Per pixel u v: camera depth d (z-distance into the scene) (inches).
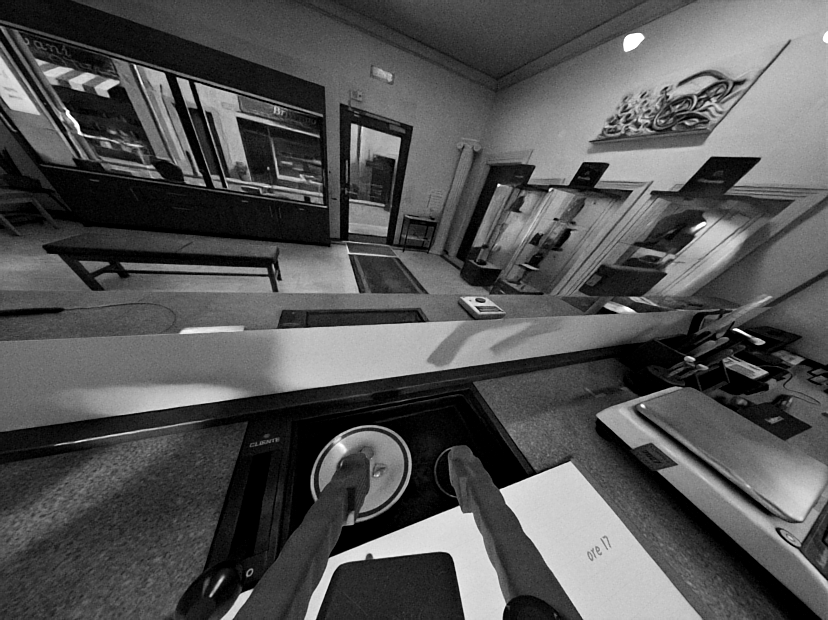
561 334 15.61
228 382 9.08
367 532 8.85
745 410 13.84
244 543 6.75
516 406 13.56
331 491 5.41
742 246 54.14
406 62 110.57
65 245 56.39
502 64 109.20
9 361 5.98
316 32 96.50
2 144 93.27
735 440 10.39
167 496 7.43
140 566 6.14
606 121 77.43
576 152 89.66
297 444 10.21
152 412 8.87
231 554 6.31
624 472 11.08
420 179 150.64
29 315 13.00
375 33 100.71
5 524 6.35
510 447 11.18
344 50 102.22
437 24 92.05
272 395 10.43
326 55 101.72
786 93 48.72
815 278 31.61
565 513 8.88
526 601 2.76
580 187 70.73
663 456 10.04
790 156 48.58
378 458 11.18
